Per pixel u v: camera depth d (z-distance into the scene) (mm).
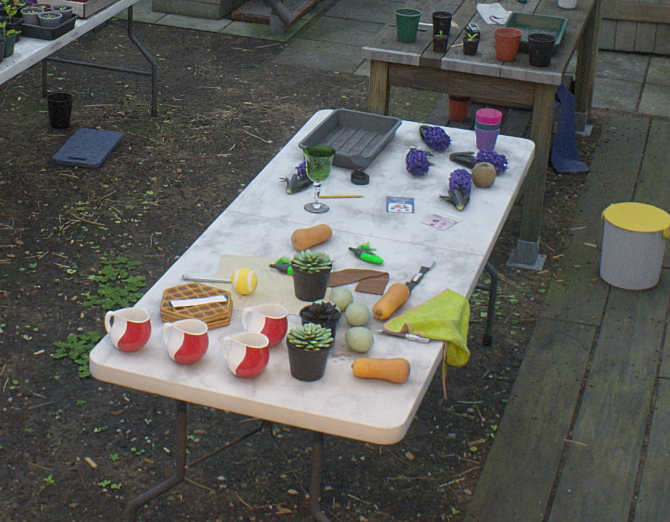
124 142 6383
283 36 7968
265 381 3060
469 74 5134
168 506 3752
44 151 6257
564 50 5234
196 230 5498
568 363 4509
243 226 3846
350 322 3285
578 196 5861
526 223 5182
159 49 7717
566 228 5549
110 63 7468
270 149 6337
